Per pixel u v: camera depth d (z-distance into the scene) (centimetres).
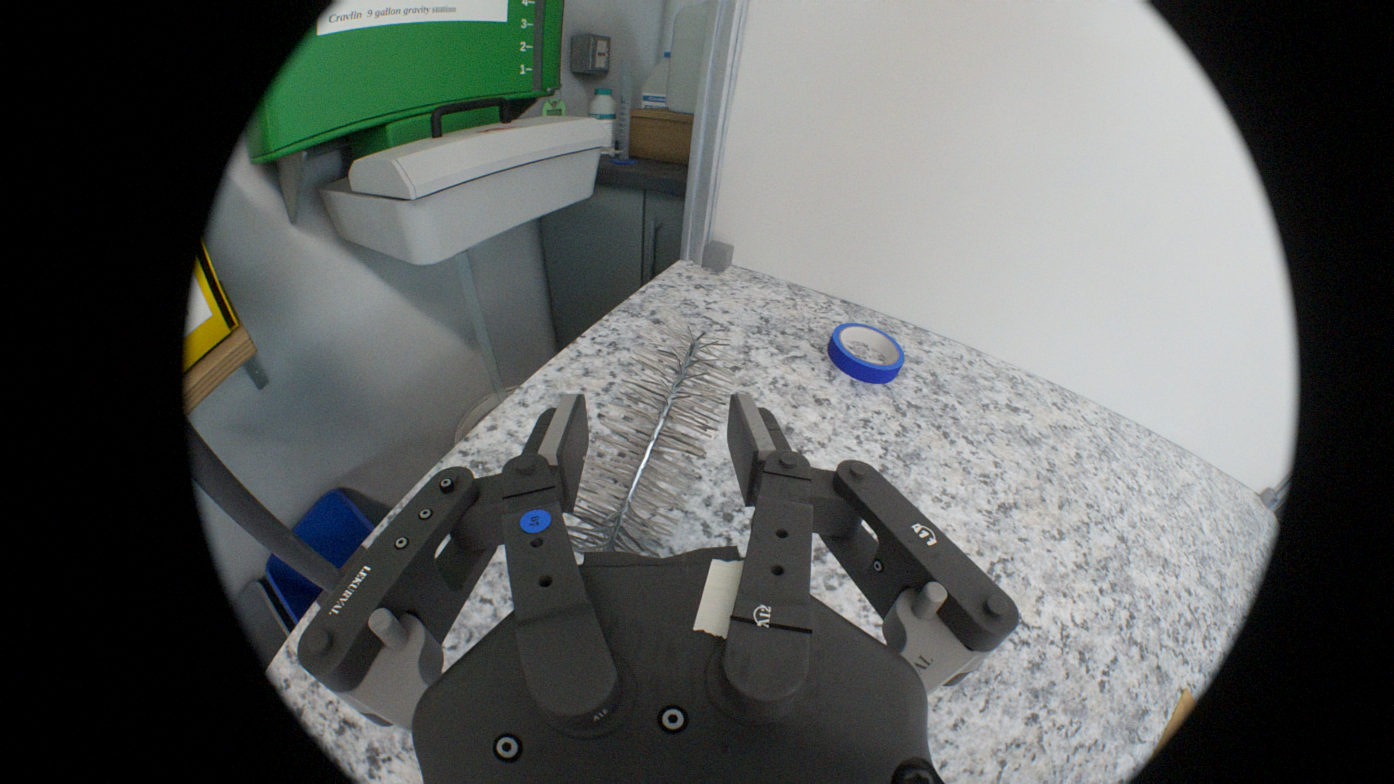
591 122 48.6
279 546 10.5
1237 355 34.2
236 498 8.1
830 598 25.1
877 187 48.0
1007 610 5.7
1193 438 45.6
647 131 81.0
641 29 89.8
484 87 41.3
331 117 23.1
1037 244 43.6
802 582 6.0
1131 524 32.9
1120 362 46.6
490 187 36.4
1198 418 43.4
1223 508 36.4
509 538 6.0
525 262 93.4
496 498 8.0
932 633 6.2
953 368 50.9
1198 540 31.0
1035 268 45.5
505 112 41.6
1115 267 39.8
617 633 5.3
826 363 46.4
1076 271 43.0
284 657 11.3
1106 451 42.8
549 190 46.2
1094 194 36.1
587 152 49.0
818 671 5.0
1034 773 14.5
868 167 46.8
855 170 47.7
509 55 41.9
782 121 46.7
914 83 37.9
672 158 83.6
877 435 38.5
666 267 86.3
